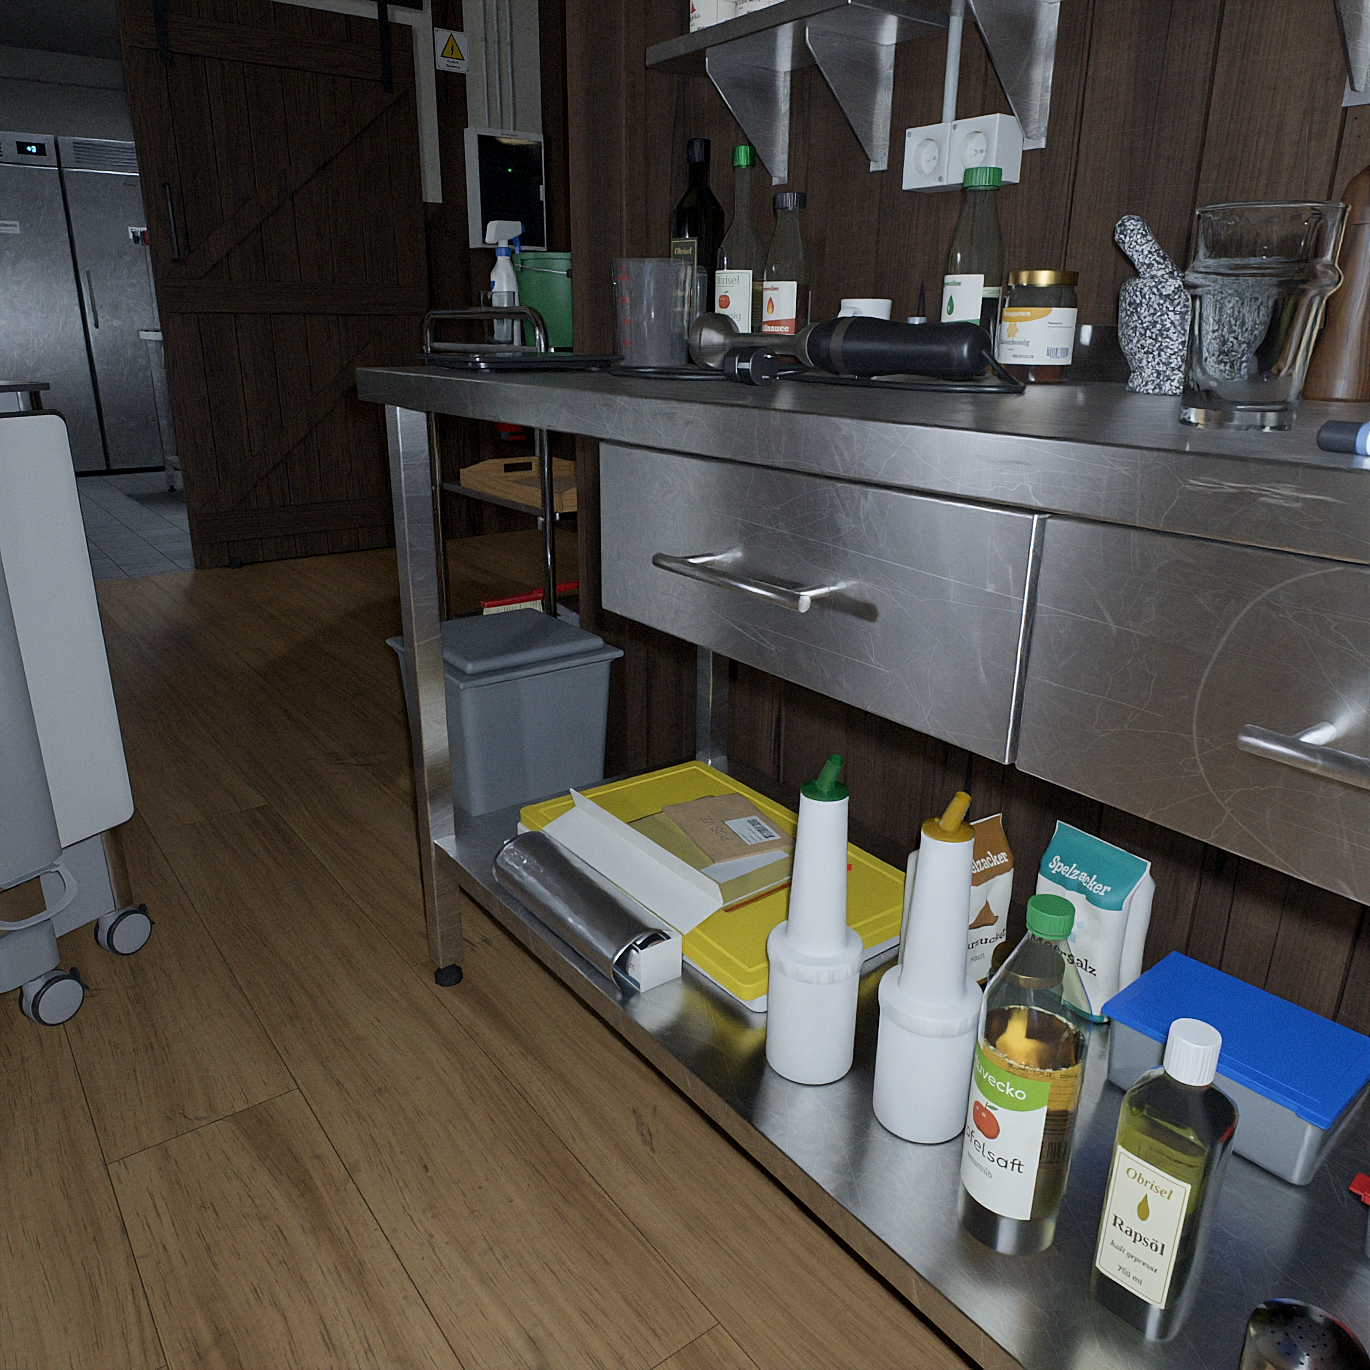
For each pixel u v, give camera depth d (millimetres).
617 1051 1450
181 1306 1063
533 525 5113
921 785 1529
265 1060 1423
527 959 1658
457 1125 1312
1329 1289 807
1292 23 963
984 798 1436
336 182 4118
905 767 1544
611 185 1778
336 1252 1129
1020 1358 752
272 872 1911
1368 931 1063
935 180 1248
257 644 3259
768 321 1377
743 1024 1113
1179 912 1231
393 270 4341
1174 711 541
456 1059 1430
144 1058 1423
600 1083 1388
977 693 642
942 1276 818
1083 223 1163
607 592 963
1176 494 506
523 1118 1325
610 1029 1495
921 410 719
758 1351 1025
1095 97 1124
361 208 4201
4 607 1285
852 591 711
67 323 6416
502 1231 1159
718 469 801
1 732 1303
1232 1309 791
